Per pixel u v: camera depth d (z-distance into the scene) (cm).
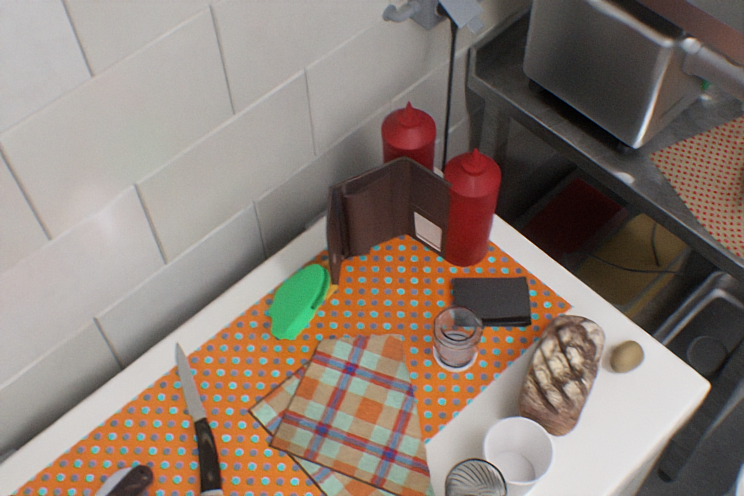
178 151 125.2
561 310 138.5
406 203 139.5
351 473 125.1
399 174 133.5
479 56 164.0
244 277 158.1
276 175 145.8
